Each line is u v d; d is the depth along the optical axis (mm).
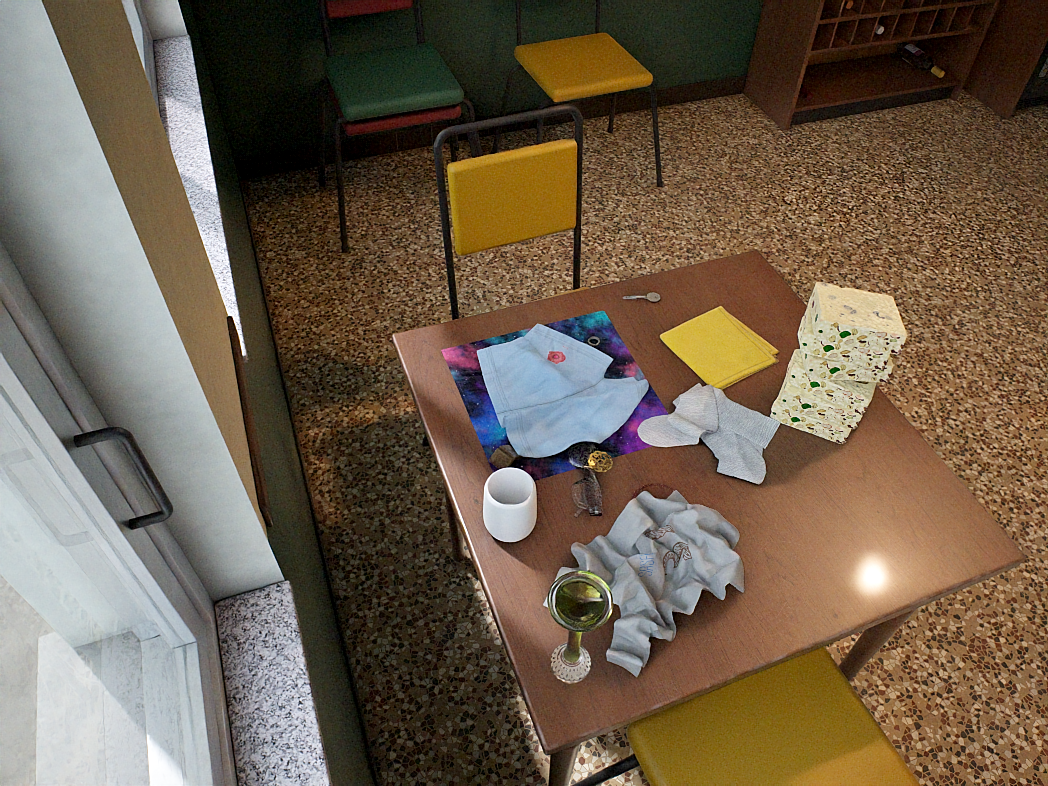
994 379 2478
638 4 3183
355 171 3165
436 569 1981
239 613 914
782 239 2936
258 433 1118
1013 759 1695
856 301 1221
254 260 2568
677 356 1452
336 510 2090
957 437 2313
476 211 1739
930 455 1311
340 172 2591
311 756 809
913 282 2791
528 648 1070
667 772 1231
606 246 2877
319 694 987
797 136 3444
